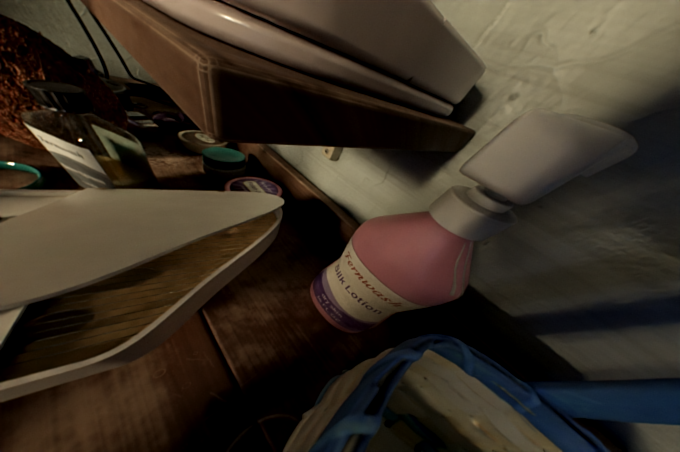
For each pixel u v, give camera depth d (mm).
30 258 58
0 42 149
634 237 93
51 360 75
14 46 153
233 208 123
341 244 232
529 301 133
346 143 61
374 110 56
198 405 117
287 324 165
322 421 78
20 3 330
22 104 166
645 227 90
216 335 145
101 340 83
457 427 111
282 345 153
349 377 98
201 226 94
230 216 110
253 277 187
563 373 134
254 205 135
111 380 113
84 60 327
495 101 109
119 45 418
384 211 190
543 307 128
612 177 91
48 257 60
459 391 103
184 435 107
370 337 179
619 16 76
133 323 90
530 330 139
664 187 83
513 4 92
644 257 93
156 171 252
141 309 95
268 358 144
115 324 88
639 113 80
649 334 101
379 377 67
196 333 142
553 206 108
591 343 118
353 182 205
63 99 129
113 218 89
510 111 106
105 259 62
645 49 75
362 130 60
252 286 180
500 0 95
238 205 130
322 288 163
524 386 86
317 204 237
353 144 64
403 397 123
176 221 95
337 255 242
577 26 83
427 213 95
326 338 166
